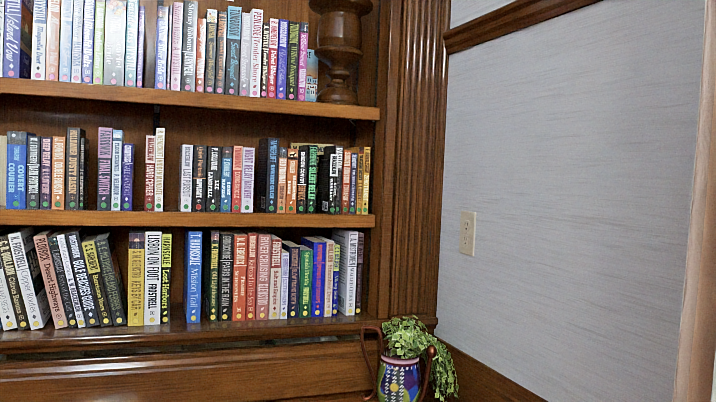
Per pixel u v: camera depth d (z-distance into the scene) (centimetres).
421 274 159.2
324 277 156.1
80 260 133.7
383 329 145.4
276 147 148.8
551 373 115.0
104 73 133.0
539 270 119.5
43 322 132.6
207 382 138.5
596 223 104.4
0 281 128.0
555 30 116.1
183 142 161.7
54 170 130.3
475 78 144.7
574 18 110.8
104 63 132.8
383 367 140.4
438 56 156.4
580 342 107.5
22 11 127.2
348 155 156.1
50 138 129.8
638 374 94.3
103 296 136.0
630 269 96.6
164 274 140.9
